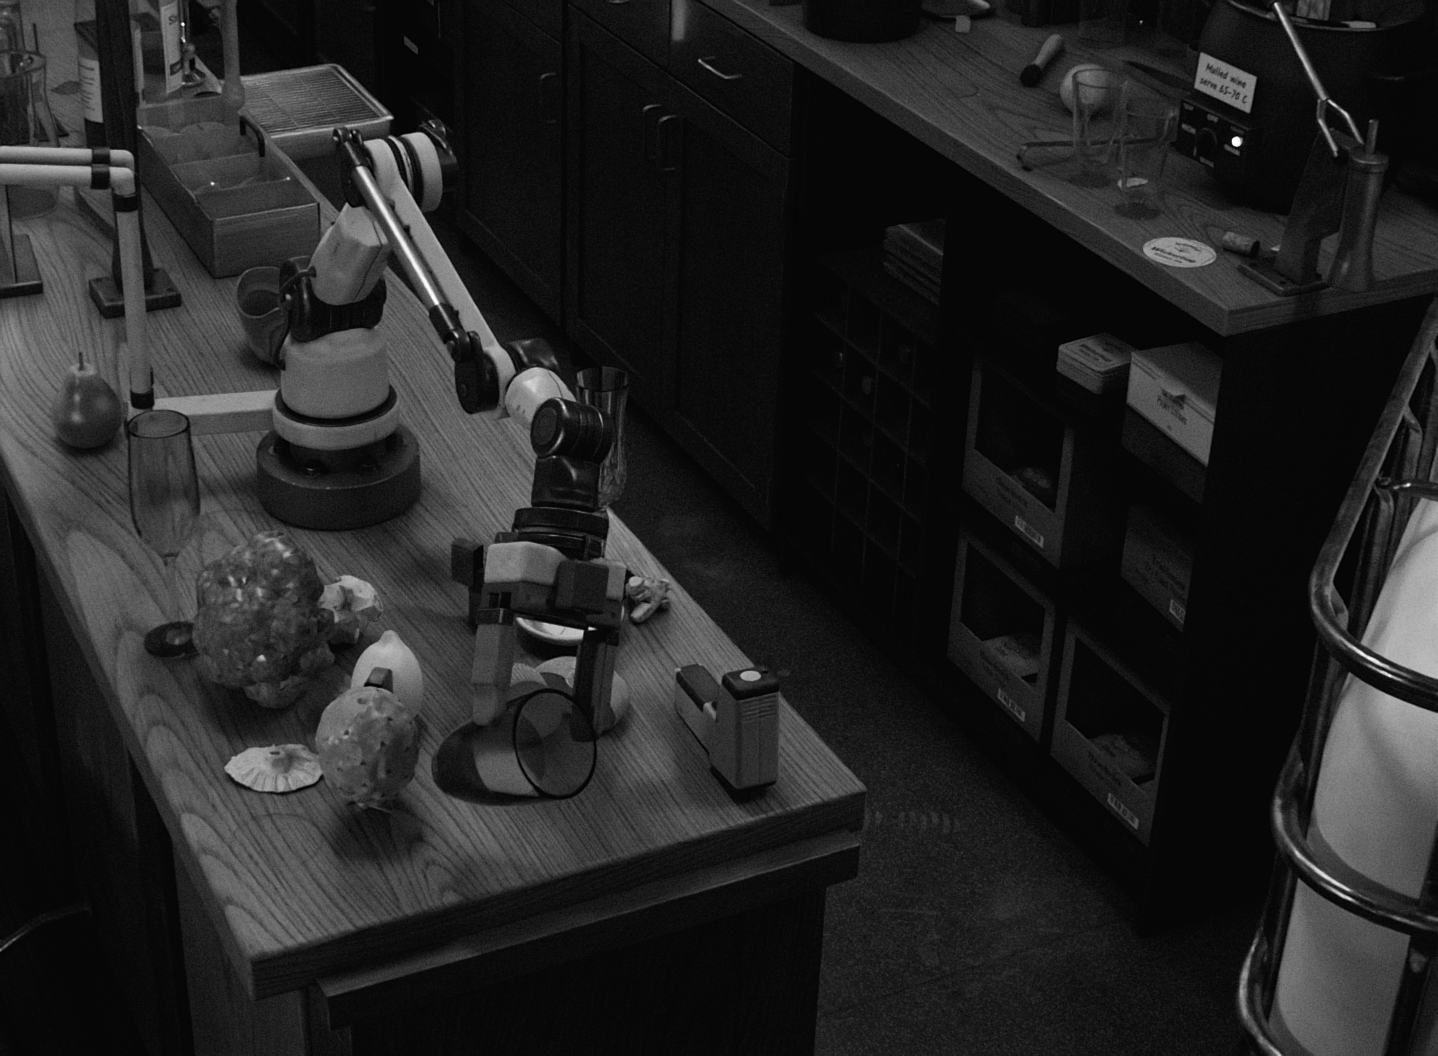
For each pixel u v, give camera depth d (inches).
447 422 96.57
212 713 78.12
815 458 163.94
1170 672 128.44
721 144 161.41
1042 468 145.48
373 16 226.00
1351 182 110.57
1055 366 135.35
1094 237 123.57
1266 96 121.31
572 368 195.71
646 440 184.95
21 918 132.83
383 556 87.21
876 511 156.96
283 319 98.42
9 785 140.31
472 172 207.66
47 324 103.96
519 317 204.14
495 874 71.09
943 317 140.67
